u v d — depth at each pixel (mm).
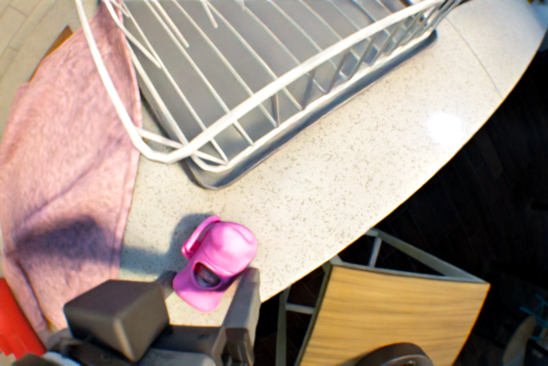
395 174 206
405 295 343
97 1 209
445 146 203
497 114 1048
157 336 78
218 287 175
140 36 216
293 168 211
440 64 202
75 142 215
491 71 197
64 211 189
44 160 219
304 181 210
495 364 1029
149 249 218
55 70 210
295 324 1120
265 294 212
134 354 60
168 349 73
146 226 218
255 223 212
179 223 216
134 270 219
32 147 221
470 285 335
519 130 1034
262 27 209
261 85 210
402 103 205
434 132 203
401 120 205
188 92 213
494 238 1054
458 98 201
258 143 188
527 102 1022
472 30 197
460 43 199
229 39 211
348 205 208
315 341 351
